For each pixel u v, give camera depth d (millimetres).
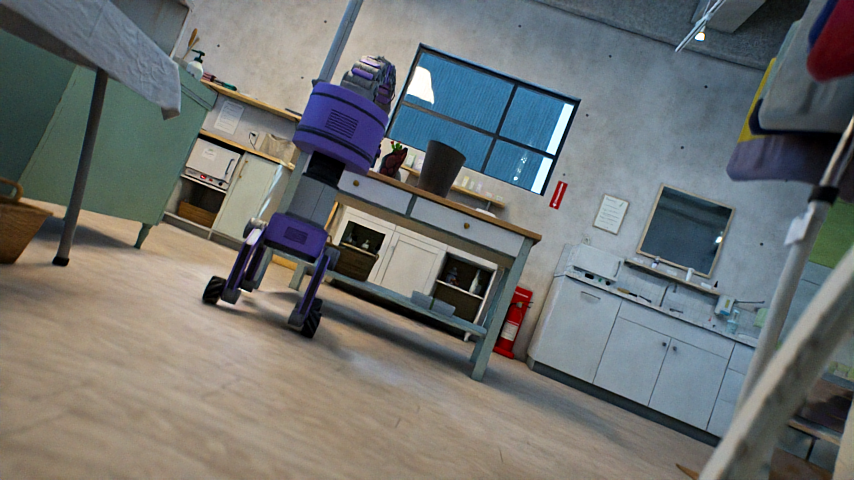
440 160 2734
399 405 1491
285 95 4973
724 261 4566
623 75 4790
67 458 681
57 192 1942
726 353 3984
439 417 1537
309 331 1929
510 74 4858
